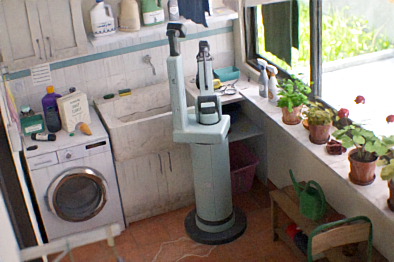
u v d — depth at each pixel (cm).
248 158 465.2
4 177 258.1
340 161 307.0
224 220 404.2
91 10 387.0
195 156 382.3
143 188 420.2
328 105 348.5
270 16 238.1
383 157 300.3
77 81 420.8
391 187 255.0
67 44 376.0
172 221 430.5
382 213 262.8
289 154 409.6
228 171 392.0
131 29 397.5
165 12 424.5
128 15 392.8
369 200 272.0
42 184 380.1
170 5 407.5
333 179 355.0
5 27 353.6
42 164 370.7
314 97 362.1
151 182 420.6
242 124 451.8
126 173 409.2
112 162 393.6
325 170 362.6
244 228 409.7
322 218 349.0
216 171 383.5
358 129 283.2
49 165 372.9
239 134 437.4
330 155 313.7
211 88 379.9
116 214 413.3
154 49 433.5
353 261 309.8
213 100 373.1
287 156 413.7
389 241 306.9
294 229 374.8
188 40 441.1
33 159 369.3
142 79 440.5
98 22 390.9
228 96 415.0
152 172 417.2
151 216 438.1
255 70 436.2
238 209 429.2
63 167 380.8
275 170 441.0
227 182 393.8
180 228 421.8
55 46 373.3
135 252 400.3
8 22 353.8
